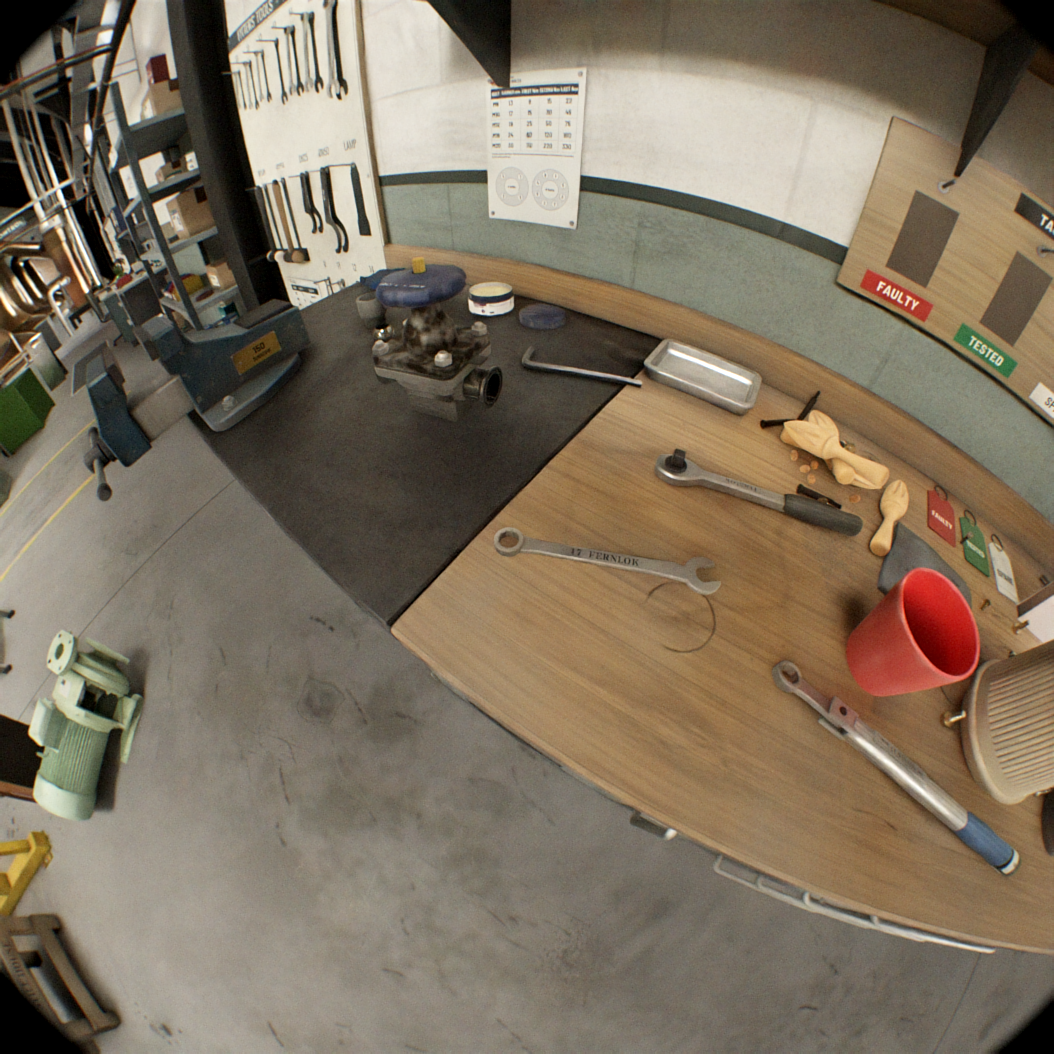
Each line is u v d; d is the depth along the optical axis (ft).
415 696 3.613
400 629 1.038
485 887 2.554
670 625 1.064
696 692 0.946
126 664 3.359
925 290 1.056
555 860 2.728
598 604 1.102
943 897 0.463
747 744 0.854
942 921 0.412
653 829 1.232
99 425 1.081
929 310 1.096
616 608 1.095
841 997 1.431
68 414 7.268
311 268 3.543
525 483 1.380
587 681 0.969
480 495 1.332
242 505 5.006
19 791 1.503
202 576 4.255
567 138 1.530
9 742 1.697
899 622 0.736
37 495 5.117
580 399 1.674
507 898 2.499
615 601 1.108
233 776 2.875
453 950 2.154
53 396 8.416
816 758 0.811
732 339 1.801
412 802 2.990
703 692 0.946
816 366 1.610
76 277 13.189
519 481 1.374
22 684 2.693
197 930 1.735
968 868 0.489
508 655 1.007
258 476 1.379
